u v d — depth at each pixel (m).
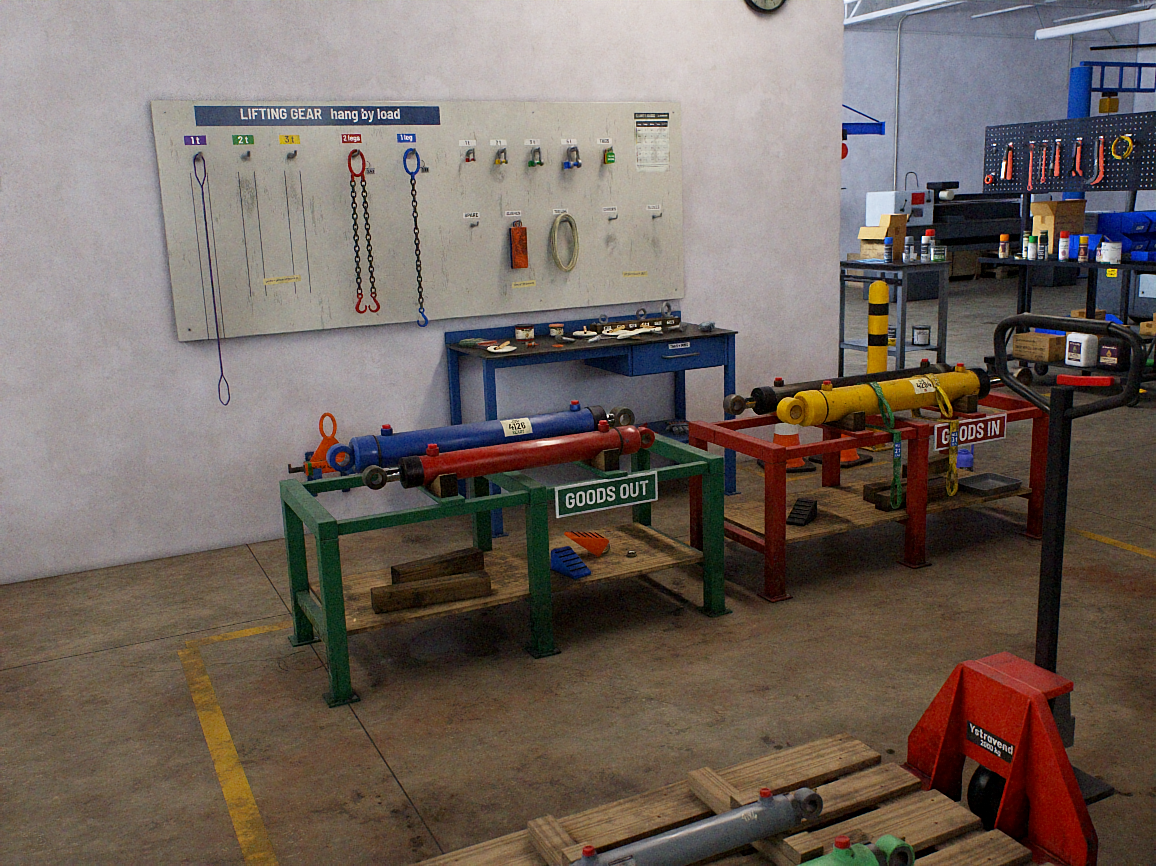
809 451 4.102
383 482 3.497
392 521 3.404
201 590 4.473
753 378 6.195
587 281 5.564
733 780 2.624
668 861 2.176
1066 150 7.839
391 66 4.973
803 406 4.197
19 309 4.474
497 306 5.368
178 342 4.774
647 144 5.577
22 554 4.645
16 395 4.526
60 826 2.791
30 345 4.516
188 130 4.598
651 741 3.113
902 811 2.469
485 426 3.925
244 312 4.833
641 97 5.565
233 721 3.325
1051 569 2.475
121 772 3.048
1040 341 8.048
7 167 4.365
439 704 3.388
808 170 6.108
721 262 5.959
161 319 4.726
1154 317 9.007
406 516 3.422
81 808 2.871
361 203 4.979
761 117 5.908
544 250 5.427
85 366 4.624
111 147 4.520
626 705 3.337
